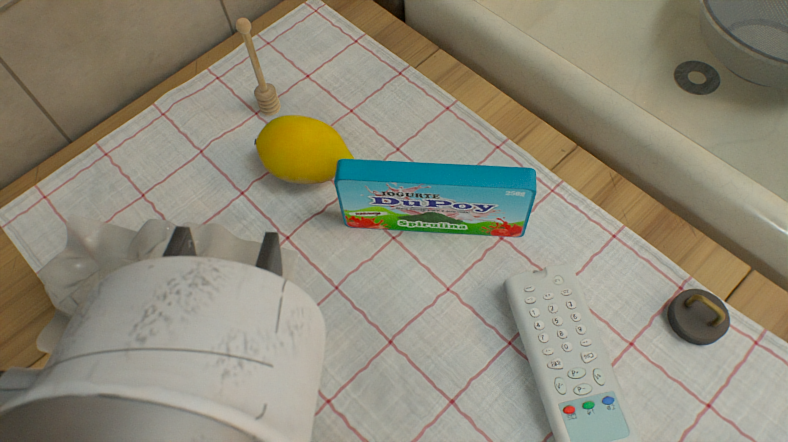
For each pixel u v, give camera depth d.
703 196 0.525
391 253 0.513
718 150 0.781
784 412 0.436
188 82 0.619
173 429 0.125
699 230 0.556
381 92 0.598
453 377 0.456
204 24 0.630
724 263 0.494
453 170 0.457
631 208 0.523
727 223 0.524
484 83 0.598
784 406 0.438
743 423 0.434
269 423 0.142
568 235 0.512
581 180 0.539
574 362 0.437
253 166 0.561
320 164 0.512
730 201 0.508
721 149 0.781
